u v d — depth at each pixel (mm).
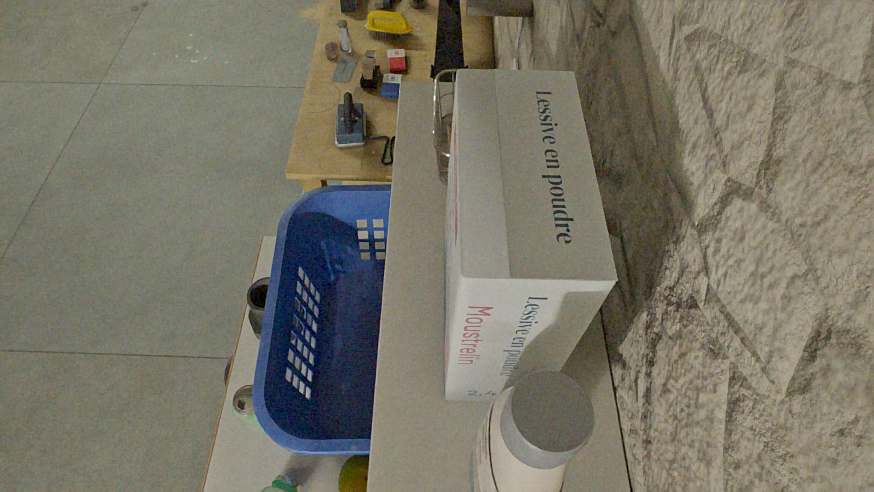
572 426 308
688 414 417
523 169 406
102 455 1828
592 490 521
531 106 445
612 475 529
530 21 1155
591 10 706
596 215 382
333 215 1080
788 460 301
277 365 877
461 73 469
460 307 387
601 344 607
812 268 287
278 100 2847
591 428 307
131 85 2911
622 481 526
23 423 1886
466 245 367
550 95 453
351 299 1169
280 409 855
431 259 670
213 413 1912
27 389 1955
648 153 509
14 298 2167
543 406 314
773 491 313
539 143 421
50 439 1856
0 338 2068
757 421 330
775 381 314
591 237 371
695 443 405
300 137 1589
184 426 1885
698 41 417
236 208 2436
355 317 1144
